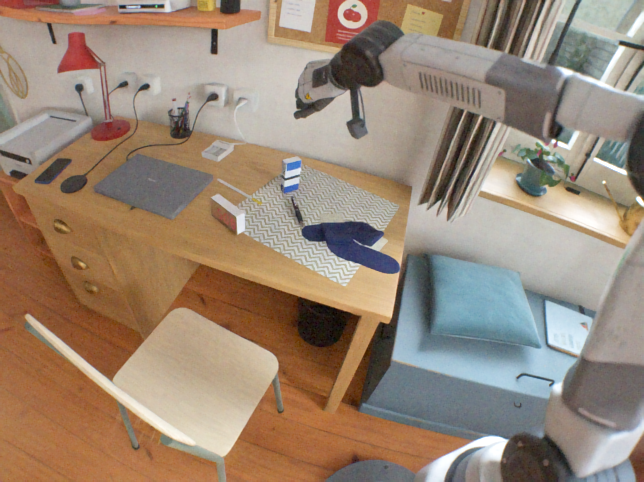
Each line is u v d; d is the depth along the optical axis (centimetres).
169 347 93.8
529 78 28.3
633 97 22.1
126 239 110.7
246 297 165.5
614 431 26.0
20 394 109.4
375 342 148.9
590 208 119.9
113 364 129.1
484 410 108.7
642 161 21.5
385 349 122.9
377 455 119.3
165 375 87.5
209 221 92.8
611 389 26.1
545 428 32.7
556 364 100.8
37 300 142.1
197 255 83.5
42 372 118.2
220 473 79.7
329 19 92.2
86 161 106.8
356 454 118.9
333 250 90.6
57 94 138.9
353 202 107.2
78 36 79.9
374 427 127.6
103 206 91.5
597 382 27.1
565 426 29.8
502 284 109.2
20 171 118.6
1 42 126.2
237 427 80.8
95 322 141.3
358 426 127.2
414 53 36.0
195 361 92.2
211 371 90.9
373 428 127.2
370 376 136.1
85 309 143.5
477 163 97.0
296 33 97.6
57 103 142.8
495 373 96.9
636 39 89.7
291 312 162.9
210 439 77.4
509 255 129.9
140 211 92.0
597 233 108.2
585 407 27.7
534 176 113.9
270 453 115.4
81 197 93.0
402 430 127.6
